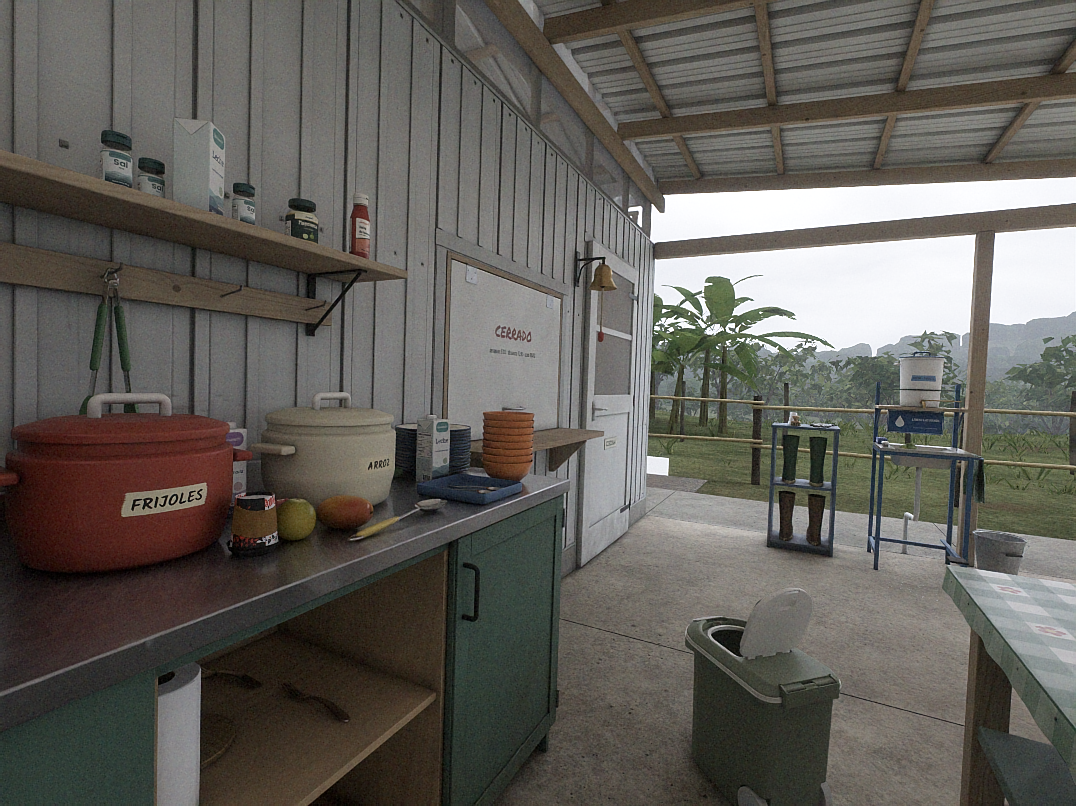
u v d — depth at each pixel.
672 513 4.940
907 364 3.657
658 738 1.786
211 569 0.815
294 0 1.425
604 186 5.163
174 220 0.997
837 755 1.732
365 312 1.703
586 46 2.961
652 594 3.013
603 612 2.755
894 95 2.918
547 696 1.642
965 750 1.338
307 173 1.477
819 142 3.749
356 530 1.045
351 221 1.403
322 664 1.276
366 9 1.649
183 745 0.802
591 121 3.167
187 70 1.193
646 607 2.834
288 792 0.883
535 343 2.758
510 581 1.397
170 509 0.804
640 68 2.978
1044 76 2.627
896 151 3.745
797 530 4.489
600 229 3.528
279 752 0.976
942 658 2.393
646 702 1.987
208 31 1.223
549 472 2.993
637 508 4.602
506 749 1.420
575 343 3.240
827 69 2.871
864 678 2.204
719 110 3.440
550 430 2.897
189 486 0.827
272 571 0.815
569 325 3.147
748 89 3.162
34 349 0.974
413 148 1.858
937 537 4.417
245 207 1.144
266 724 1.052
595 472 3.576
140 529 0.778
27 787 0.527
